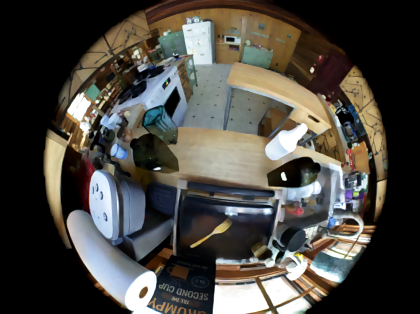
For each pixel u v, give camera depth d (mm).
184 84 1207
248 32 985
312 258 148
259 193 292
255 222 263
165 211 357
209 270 227
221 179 426
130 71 1627
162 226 252
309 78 1095
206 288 138
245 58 1881
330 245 171
